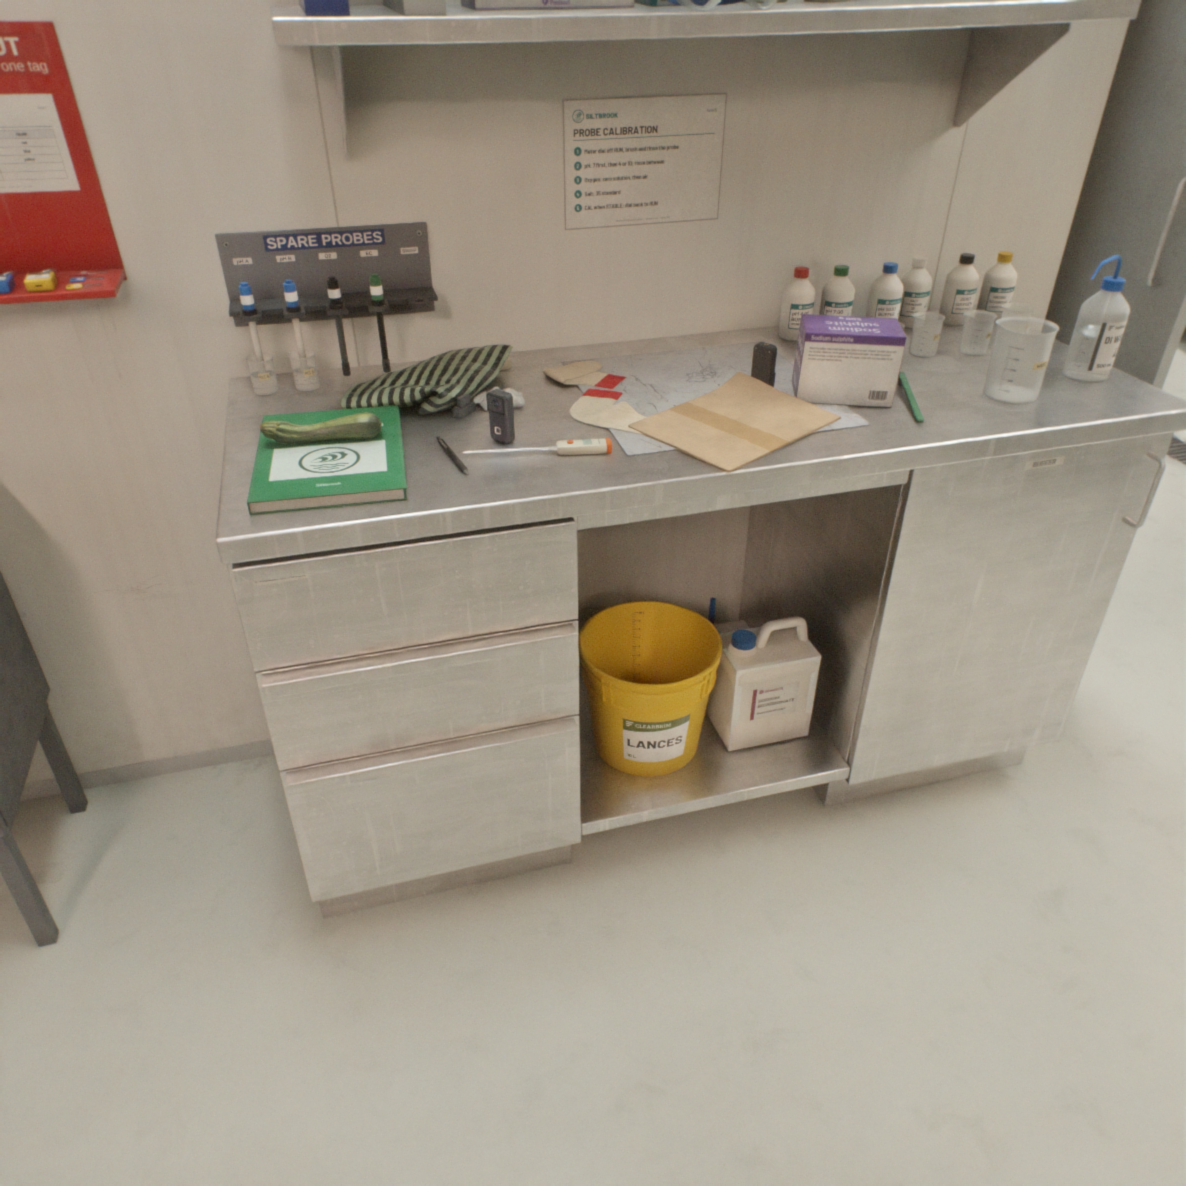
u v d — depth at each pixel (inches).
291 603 53.58
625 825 71.65
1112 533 68.63
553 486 54.00
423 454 57.48
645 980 67.65
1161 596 107.81
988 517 64.53
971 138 73.42
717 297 74.68
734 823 79.76
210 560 75.07
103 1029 64.98
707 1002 66.26
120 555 72.88
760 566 86.16
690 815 80.50
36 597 72.92
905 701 72.54
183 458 70.16
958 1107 60.46
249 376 68.04
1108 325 64.24
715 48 65.00
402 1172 57.29
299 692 55.57
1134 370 83.06
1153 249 79.05
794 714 76.28
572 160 66.22
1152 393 64.82
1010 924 71.63
